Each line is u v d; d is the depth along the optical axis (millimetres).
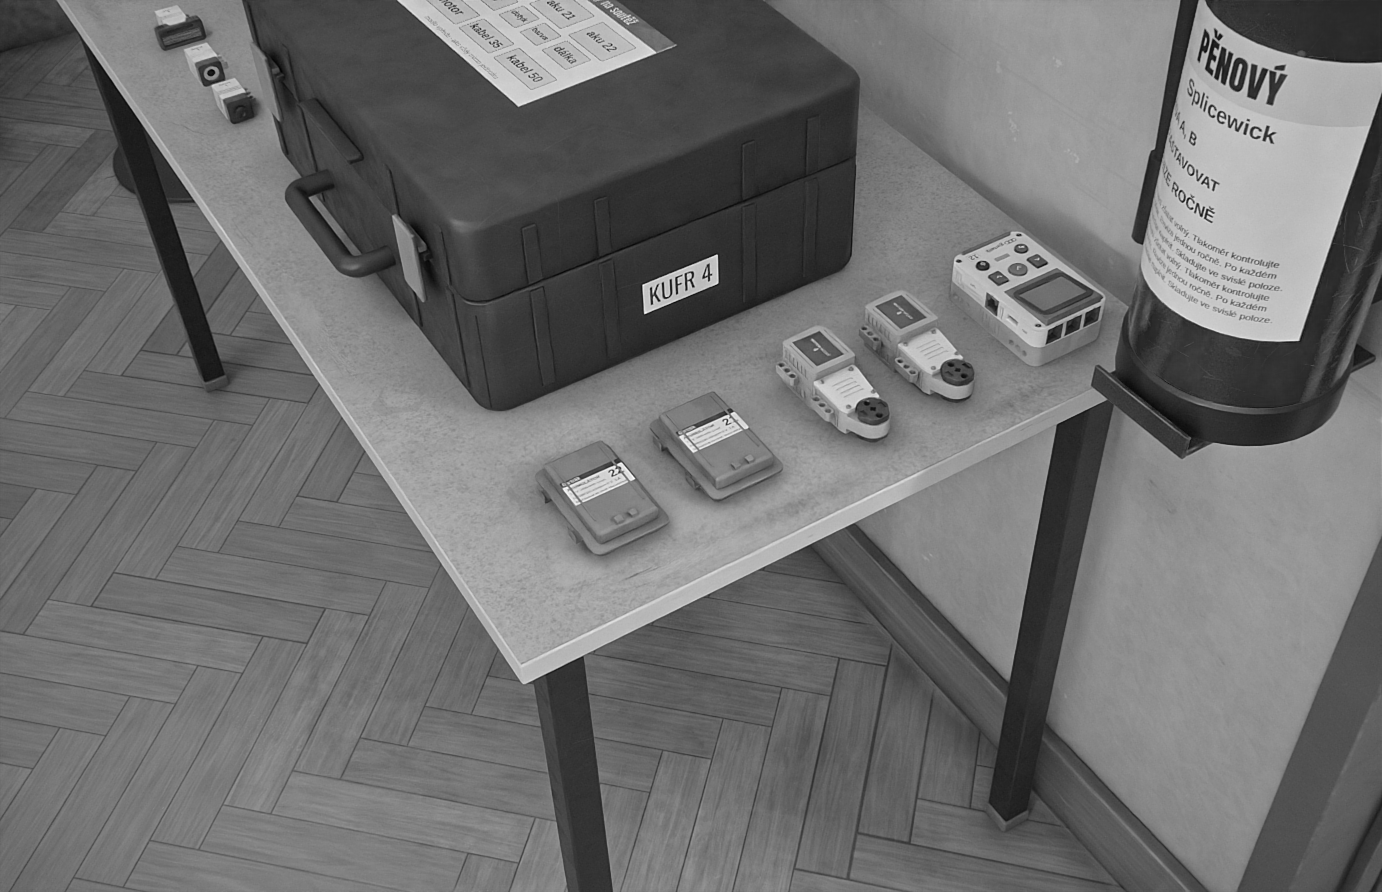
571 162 1178
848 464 1202
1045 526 1452
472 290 1168
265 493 2210
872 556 1951
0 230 2671
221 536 2155
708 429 1200
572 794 1264
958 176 1496
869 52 1545
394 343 1324
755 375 1278
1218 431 1075
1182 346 1051
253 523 2170
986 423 1227
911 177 1463
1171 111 1055
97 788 1875
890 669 1950
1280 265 975
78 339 2463
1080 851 1764
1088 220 1355
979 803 1811
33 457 2279
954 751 1862
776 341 1306
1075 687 1683
